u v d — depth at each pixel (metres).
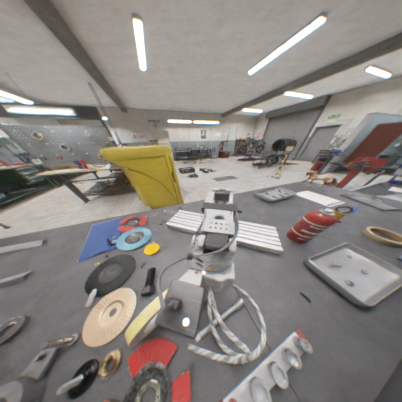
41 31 1.719
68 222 1.697
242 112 6.705
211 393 0.161
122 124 5.650
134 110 5.461
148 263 0.340
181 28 1.736
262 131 7.717
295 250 0.367
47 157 1.639
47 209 2.075
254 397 0.144
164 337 0.209
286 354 0.174
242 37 1.915
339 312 0.232
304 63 2.606
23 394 0.149
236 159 7.544
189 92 3.899
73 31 1.733
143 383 0.167
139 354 0.188
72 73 2.715
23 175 2.469
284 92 3.730
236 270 0.314
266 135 7.495
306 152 5.959
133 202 2.238
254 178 3.492
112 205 2.148
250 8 1.503
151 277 0.287
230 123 7.412
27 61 2.301
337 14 1.606
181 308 0.107
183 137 7.007
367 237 0.407
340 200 0.659
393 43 1.999
